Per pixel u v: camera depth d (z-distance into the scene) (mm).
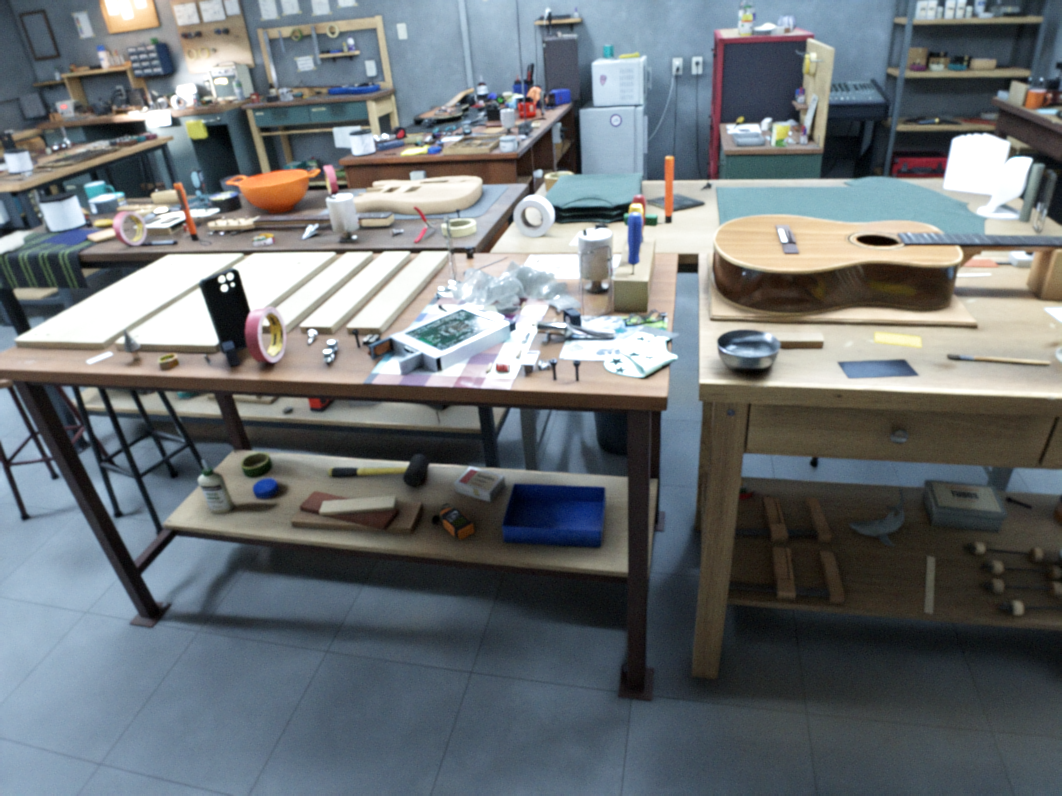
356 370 1261
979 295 1353
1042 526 1630
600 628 1749
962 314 1256
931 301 1271
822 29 4803
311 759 1485
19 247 2239
